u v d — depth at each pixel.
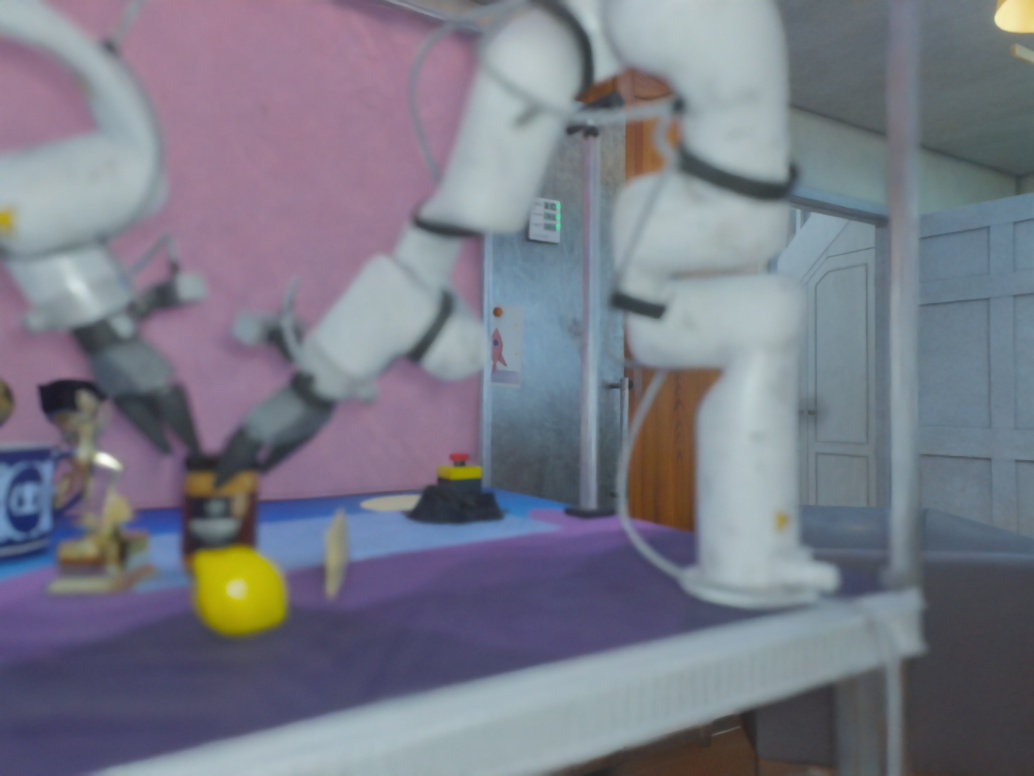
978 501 3.382
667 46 0.509
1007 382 3.292
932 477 3.535
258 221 1.285
